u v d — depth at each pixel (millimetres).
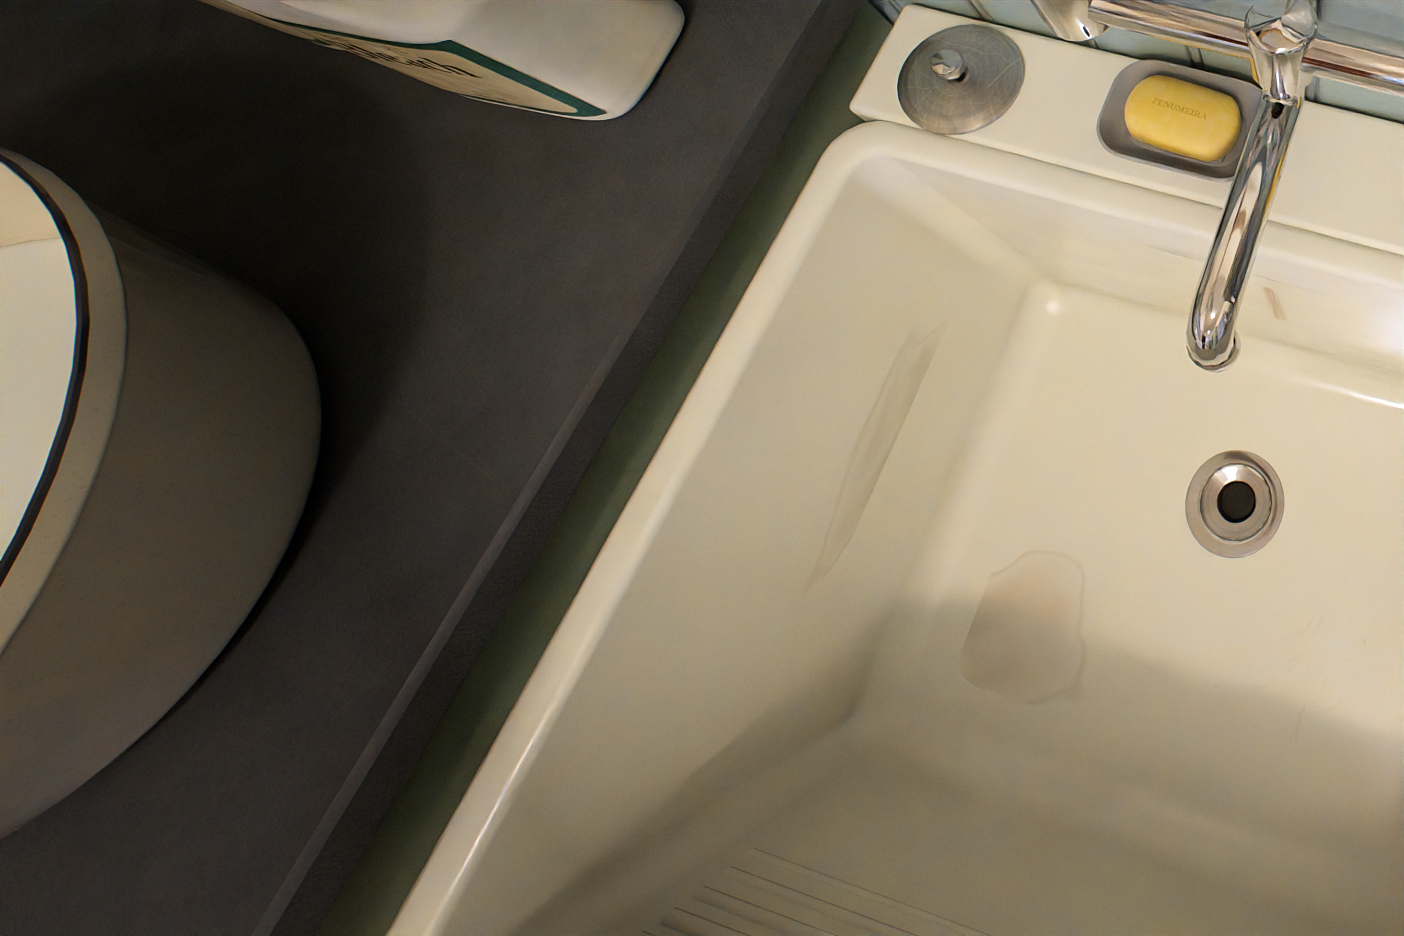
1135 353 756
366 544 366
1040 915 500
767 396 457
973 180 484
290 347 378
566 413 389
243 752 335
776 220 513
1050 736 638
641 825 439
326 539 367
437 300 410
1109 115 473
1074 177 475
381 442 383
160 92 457
